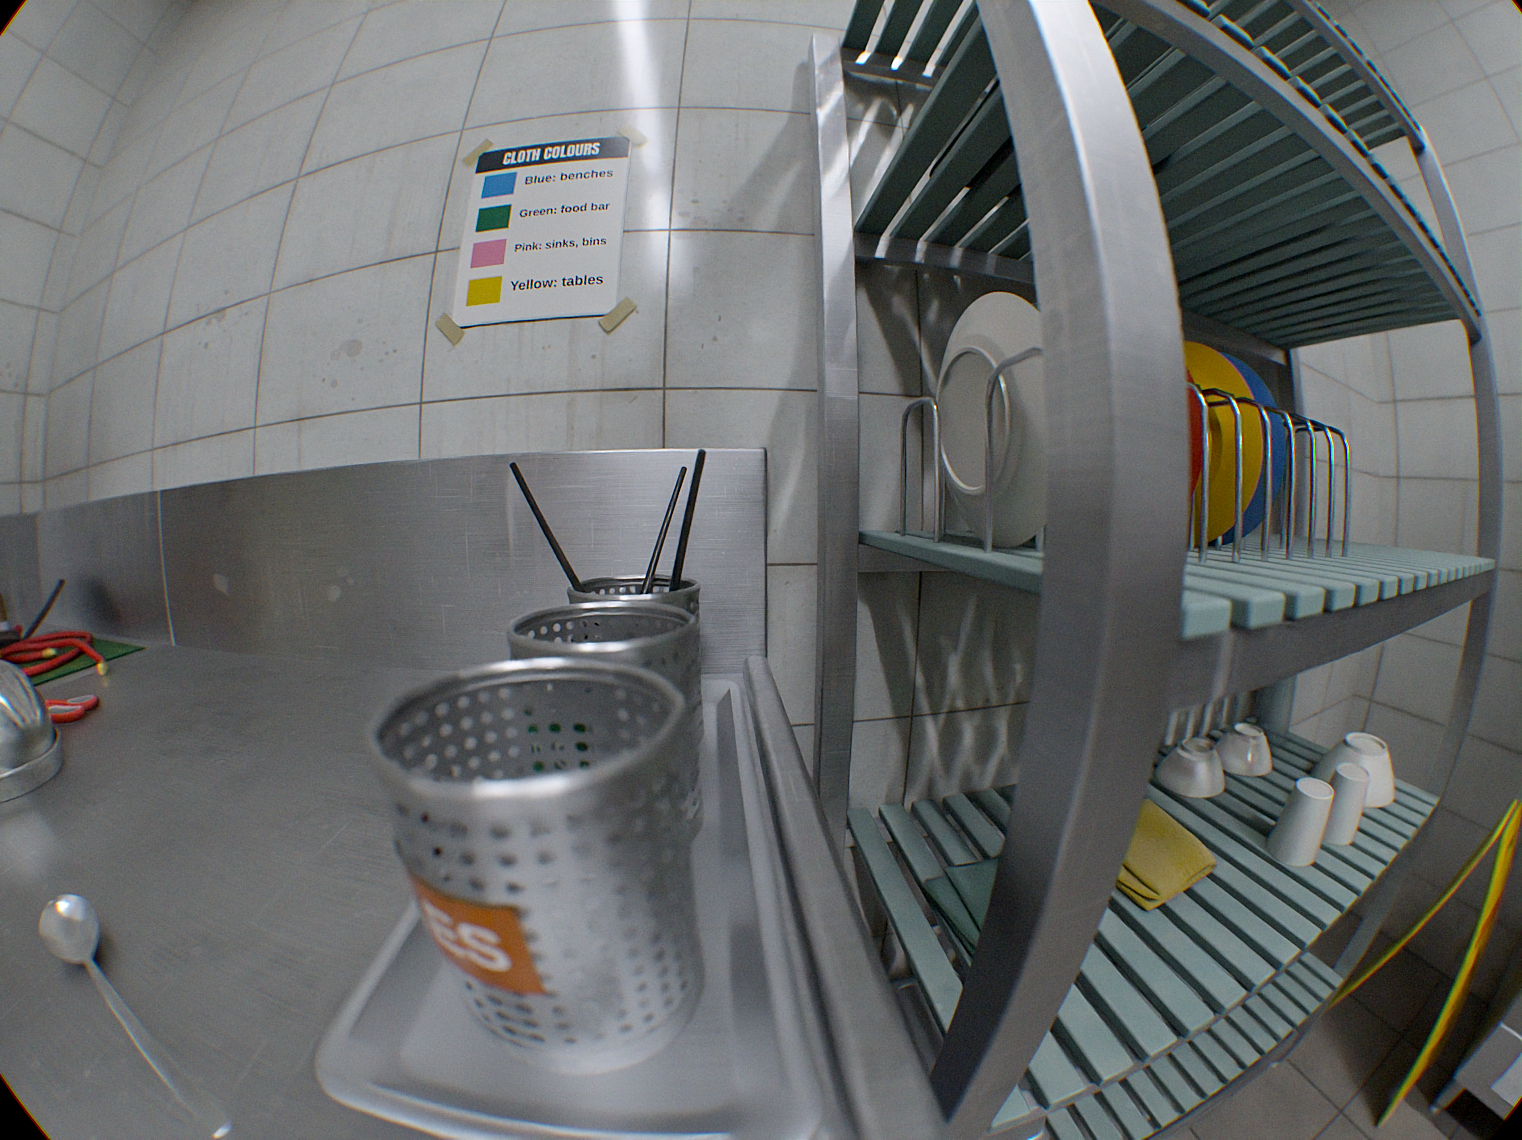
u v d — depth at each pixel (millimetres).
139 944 73
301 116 413
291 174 431
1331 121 141
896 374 570
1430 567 202
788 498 572
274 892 152
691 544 542
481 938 101
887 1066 107
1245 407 287
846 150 484
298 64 387
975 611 614
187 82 317
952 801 606
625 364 535
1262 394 296
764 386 555
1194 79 179
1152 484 131
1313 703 762
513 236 497
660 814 191
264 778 244
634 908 120
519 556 521
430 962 141
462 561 514
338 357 487
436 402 513
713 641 555
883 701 612
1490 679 380
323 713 367
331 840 207
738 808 275
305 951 127
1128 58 186
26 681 117
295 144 422
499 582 522
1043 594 168
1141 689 139
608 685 195
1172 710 153
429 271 491
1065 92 115
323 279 468
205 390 454
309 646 497
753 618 558
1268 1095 301
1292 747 557
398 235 478
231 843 170
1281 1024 316
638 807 121
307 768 273
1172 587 136
